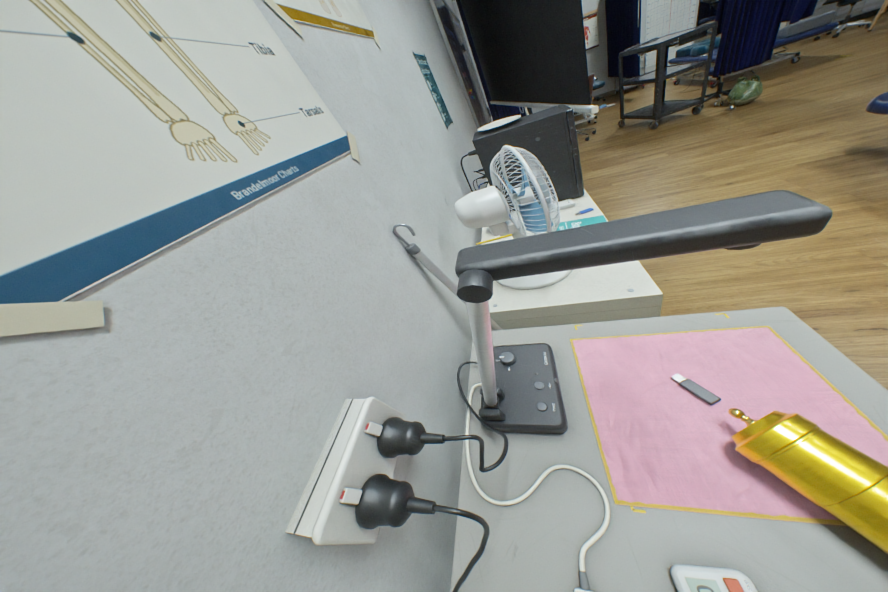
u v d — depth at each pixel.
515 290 0.735
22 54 0.150
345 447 0.243
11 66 0.145
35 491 0.122
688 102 3.466
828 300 1.203
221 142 0.238
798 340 0.403
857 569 0.245
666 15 5.140
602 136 4.021
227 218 0.228
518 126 0.874
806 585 0.246
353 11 0.561
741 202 0.177
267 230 0.258
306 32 0.397
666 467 0.338
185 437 0.170
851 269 1.280
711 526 0.290
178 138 0.209
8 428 0.120
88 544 0.130
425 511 0.222
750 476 0.310
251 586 0.180
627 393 0.418
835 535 0.262
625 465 0.352
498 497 0.367
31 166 0.143
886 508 0.228
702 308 1.360
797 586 0.247
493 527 0.345
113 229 0.164
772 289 1.324
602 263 0.197
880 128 2.069
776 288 1.322
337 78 0.441
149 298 0.172
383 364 0.360
